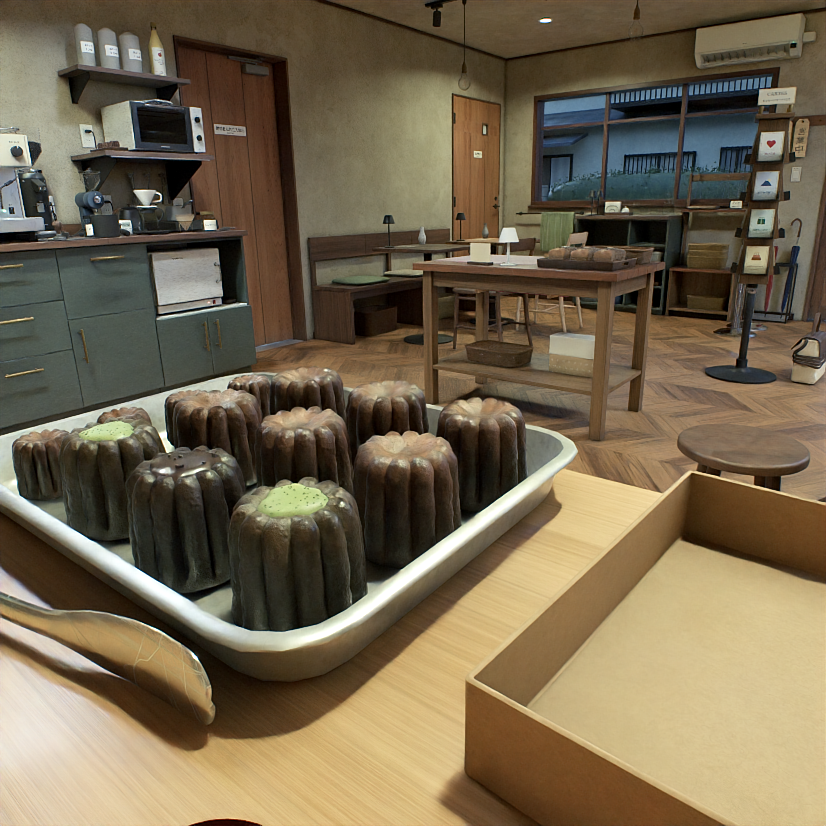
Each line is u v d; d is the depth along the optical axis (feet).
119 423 1.046
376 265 18.071
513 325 17.925
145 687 0.689
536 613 0.637
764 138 10.814
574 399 11.042
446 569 0.858
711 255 17.876
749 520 0.924
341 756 0.609
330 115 15.714
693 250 18.126
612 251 8.581
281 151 15.148
